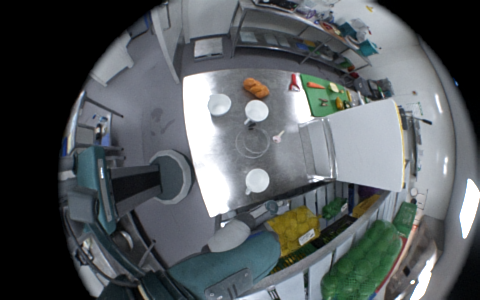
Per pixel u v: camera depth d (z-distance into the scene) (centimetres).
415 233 140.2
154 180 74.7
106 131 40.3
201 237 131.9
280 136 55.2
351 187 127.5
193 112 39.3
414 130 115.9
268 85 48.5
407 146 146.8
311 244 65.3
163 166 85.4
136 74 49.0
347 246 27.1
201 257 6.9
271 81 48.5
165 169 86.7
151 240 103.6
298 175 62.0
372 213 32.0
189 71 89.5
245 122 44.0
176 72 70.2
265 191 56.7
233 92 43.6
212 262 6.8
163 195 88.7
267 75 47.1
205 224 132.2
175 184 92.6
